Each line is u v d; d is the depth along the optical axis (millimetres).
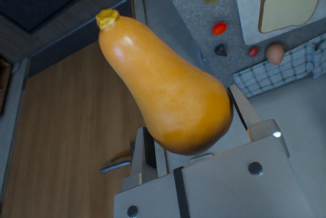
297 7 511
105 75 1268
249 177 111
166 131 168
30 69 1669
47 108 1391
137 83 151
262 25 541
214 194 115
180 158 878
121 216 134
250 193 107
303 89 776
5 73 1724
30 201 1150
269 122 135
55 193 1096
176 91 154
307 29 602
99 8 1496
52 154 1212
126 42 137
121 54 140
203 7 511
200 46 605
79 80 1356
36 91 1520
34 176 1208
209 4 507
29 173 1235
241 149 121
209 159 126
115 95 1172
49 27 1565
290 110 768
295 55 660
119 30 136
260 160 113
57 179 1126
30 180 1210
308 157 694
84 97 1275
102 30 139
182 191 123
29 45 1665
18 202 1186
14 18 1474
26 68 1691
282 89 807
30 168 1247
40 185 1162
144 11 1317
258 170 109
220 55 618
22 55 1731
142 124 1023
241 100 161
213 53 632
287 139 738
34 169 1230
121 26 136
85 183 1038
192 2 498
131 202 136
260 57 668
